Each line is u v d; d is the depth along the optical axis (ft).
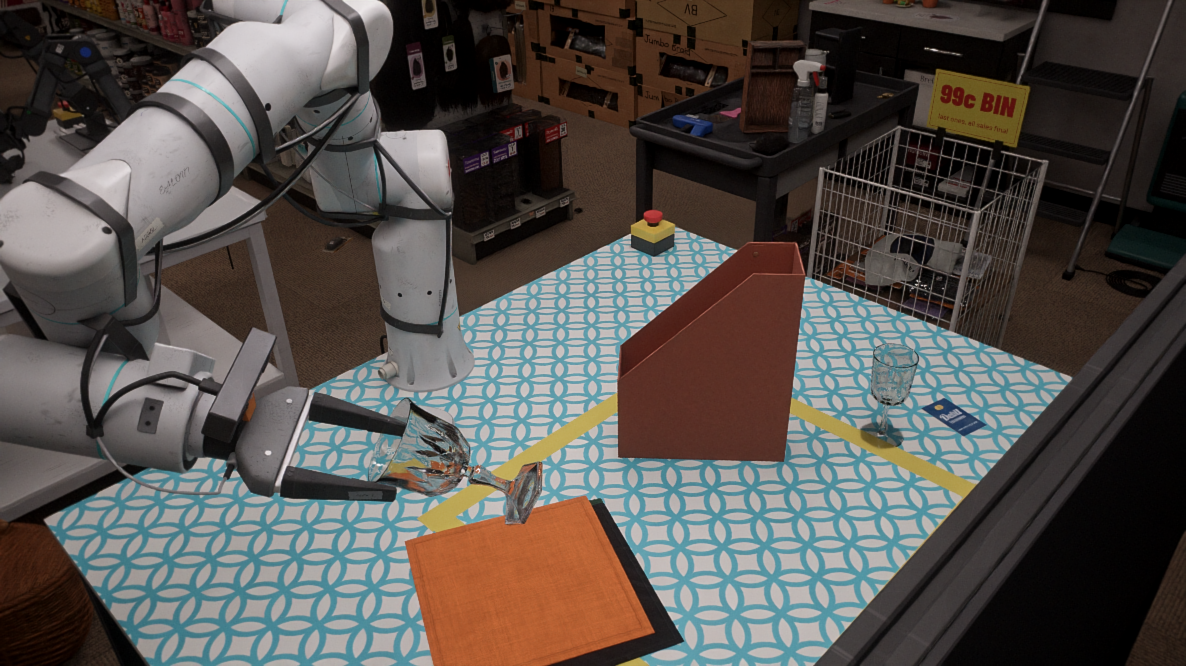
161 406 2.705
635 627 3.632
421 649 3.576
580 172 15.453
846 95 9.804
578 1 16.805
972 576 1.282
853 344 5.368
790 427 4.715
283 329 8.967
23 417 2.643
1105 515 1.823
